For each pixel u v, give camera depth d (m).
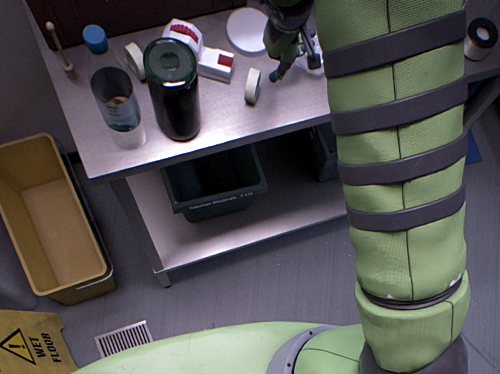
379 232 0.339
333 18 0.267
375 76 0.273
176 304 1.668
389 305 0.381
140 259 1.660
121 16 0.784
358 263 0.384
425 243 0.335
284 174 1.544
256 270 1.726
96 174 0.795
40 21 0.737
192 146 0.827
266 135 0.868
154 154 0.814
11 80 1.221
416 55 0.263
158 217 1.464
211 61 0.812
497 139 1.942
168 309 1.662
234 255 1.718
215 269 1.702
